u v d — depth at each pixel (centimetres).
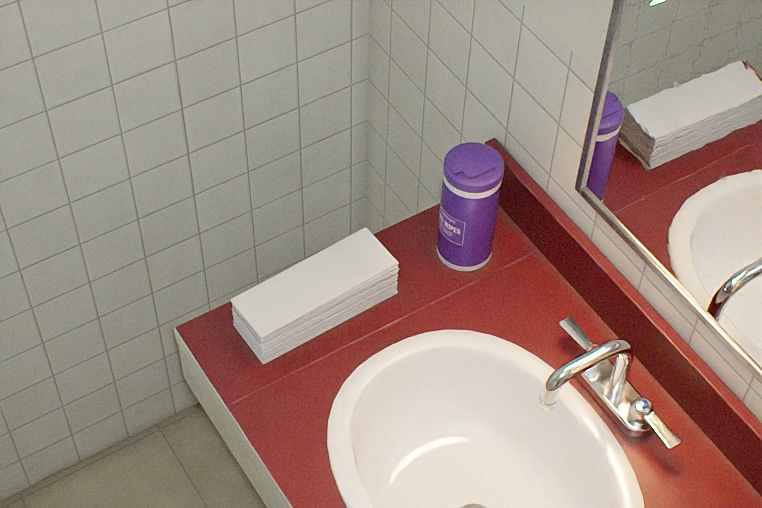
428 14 206.0
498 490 193.0
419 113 224.2
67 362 246.3
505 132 200.4
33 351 238.5
